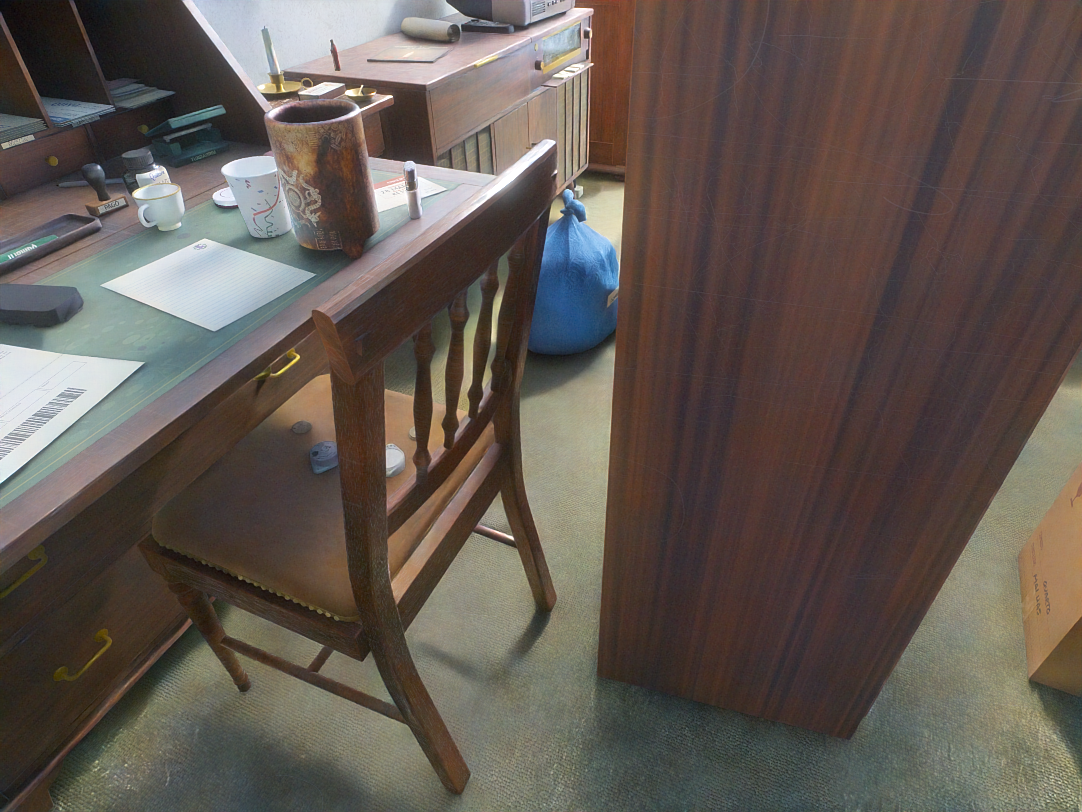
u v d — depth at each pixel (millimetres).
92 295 782
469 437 846
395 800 1050
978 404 677
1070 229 558
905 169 564
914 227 591
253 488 952
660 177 625
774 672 1052
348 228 819
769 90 556
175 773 1088
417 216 938
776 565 902
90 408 610
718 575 947
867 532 822
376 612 782
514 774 1077
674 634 1063
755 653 1035
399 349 2045
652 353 748
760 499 837
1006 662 1213
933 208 577
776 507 838
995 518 1478
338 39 1871
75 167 1102
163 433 595
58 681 1003
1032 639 1215
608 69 2838
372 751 1109
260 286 792
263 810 1042
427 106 1591
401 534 893
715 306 691
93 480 543
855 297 644
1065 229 559
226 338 706
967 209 570
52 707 1004
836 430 743
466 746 1113
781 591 931
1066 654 1120
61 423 595
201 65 1155
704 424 789
